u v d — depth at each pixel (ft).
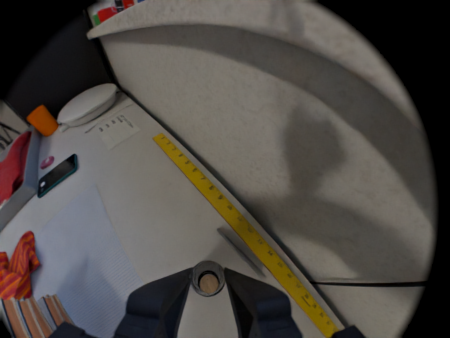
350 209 0.320
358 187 0.270
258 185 0.661
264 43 0.227
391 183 0.188
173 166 0.877
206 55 0.373
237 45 0.277
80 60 0.932
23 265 0.525
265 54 0.249
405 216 0.178
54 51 0.661
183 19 0.183
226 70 0.371
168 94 0.759
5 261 0.509
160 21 0.218
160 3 0.169
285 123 0.355
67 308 0.514
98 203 0.766
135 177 0.842
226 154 0.719
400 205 0.183
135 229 0.715
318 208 0.431
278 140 0.416
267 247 0.680
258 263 0.665
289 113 0.323
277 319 0.172
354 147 0.231
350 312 0.497
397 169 0.164
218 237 0.713
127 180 0.833
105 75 1.284
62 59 0.784
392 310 0.261
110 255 0.653
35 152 0.899
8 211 0.623
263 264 0.658
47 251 0.624
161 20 0.212
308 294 0.581
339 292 0.523
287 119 0.341
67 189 0.805
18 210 0.703
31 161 0.803
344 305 0.523
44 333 0.318
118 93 1.359
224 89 0.439
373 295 0.335
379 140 0.174
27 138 0.927
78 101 1.095
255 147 0.523
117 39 0.692
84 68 1.037
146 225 0.726
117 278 0.610
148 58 0.623
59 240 0.660
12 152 0.707
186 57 0.440
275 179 0.541
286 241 0.729
